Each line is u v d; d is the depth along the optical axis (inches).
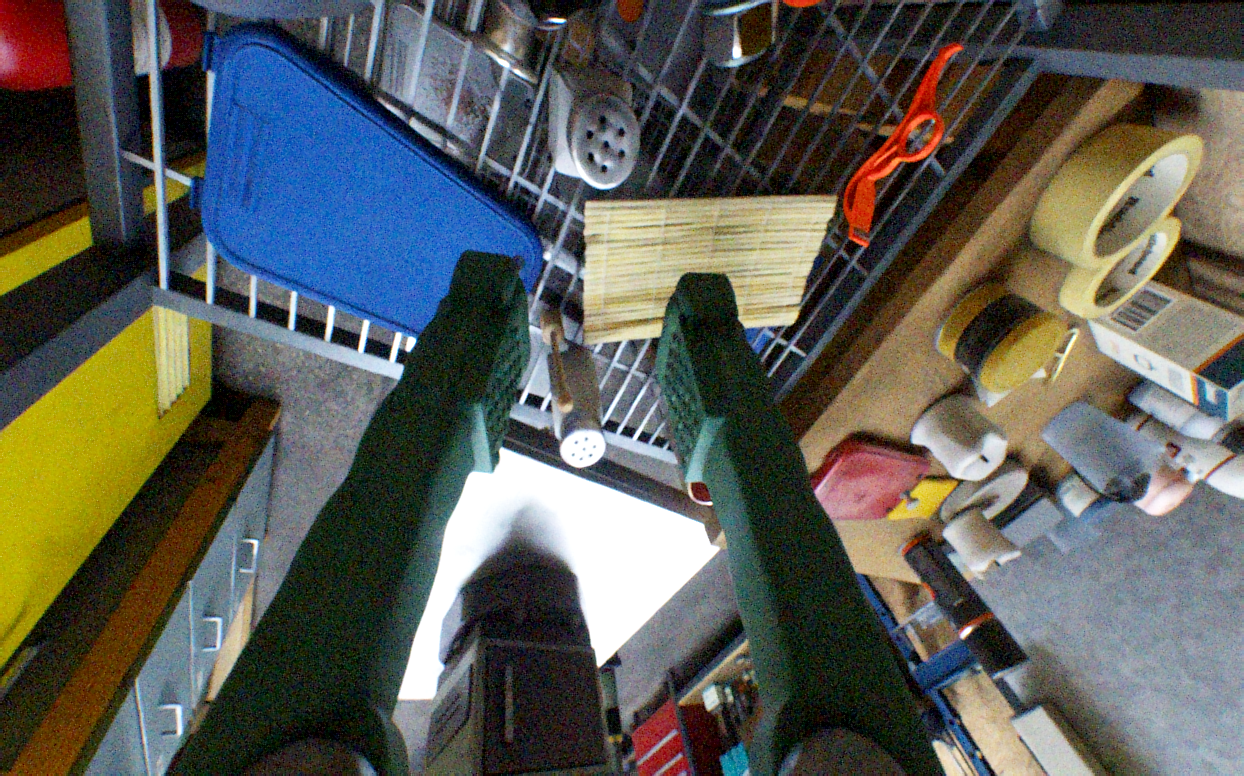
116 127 9.03
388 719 2.13
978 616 25.59
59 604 30.34
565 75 8.54
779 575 2.49
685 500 25.10
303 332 12.46
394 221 10.79
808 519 2.74
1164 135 12.63
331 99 9.13
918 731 2.02
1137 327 18.42
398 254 11.26
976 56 13.01
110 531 34.50
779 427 3.25
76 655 29.21
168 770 67.00
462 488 3.24
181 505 38.34
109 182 9.46
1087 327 20.29
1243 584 29.89
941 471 25.03
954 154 15.13
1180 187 13.57
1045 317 14.58
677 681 144.22
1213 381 16.34
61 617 29.99
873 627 2.32
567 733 19.15
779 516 2.73
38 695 27.25
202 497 38.77
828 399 18.63
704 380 3.44
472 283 3.58
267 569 64.22
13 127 24.03
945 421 19.80
